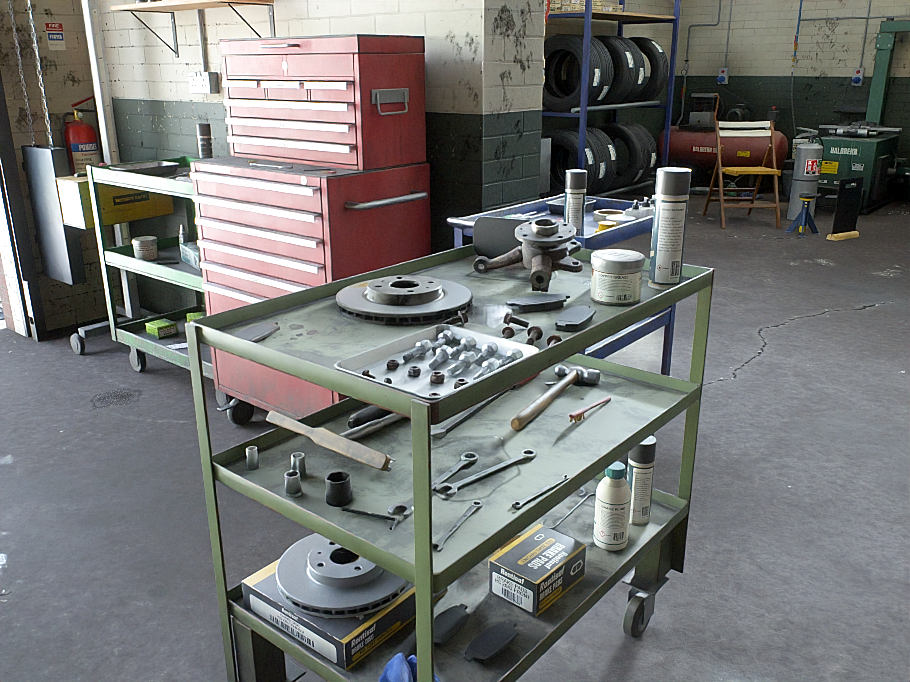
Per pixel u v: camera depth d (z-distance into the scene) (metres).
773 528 2.304
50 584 2.077
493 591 1.546
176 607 1.986
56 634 1.895
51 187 3.625
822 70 7.750
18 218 3.752
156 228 3.914
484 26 2.418
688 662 1.794
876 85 7.355
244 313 1.413
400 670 1.298
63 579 2.097
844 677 1.747
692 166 8.374
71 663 1.803
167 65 3.512
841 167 6.966
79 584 2.077
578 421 1.622
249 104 2.610
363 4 2.698
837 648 1.833
